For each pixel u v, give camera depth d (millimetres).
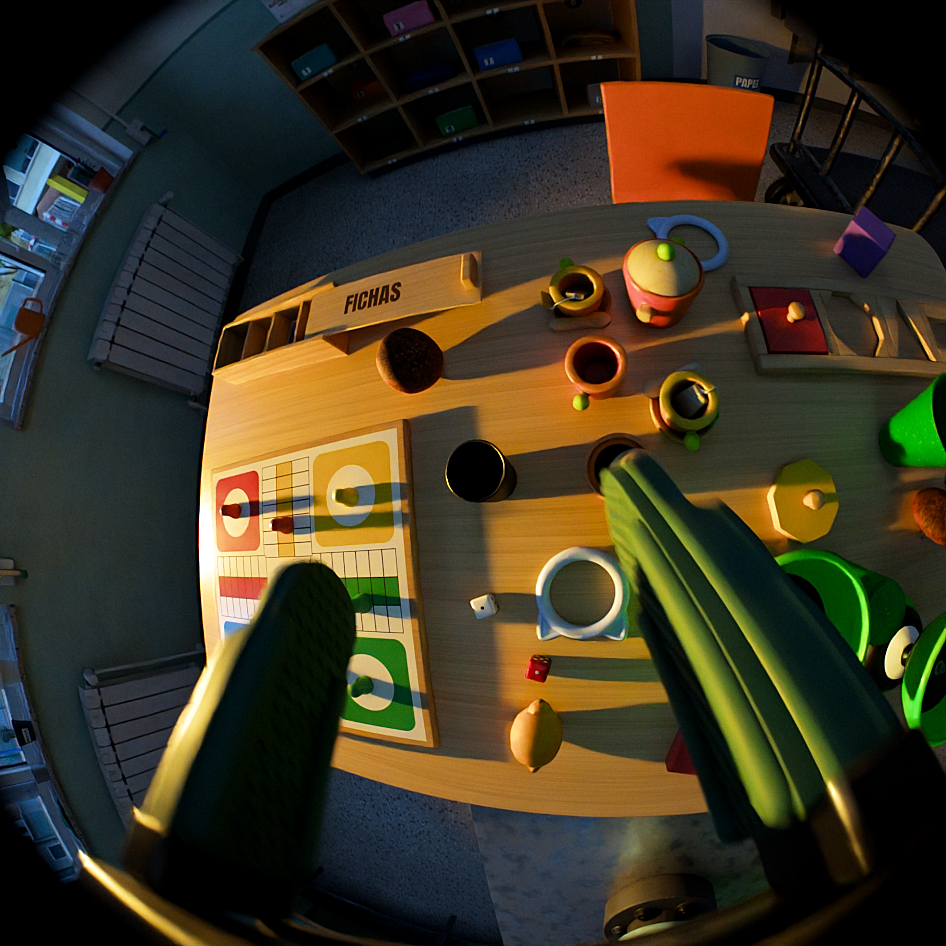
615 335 344
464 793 334
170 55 549
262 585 434
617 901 270
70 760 591
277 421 472
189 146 1098
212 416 530
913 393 223
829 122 743
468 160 1311
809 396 274
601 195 1099
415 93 1002
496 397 375
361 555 390
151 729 922
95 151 660
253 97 1002
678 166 526
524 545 350
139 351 1058
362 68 980
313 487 421
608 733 301
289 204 1693
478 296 343
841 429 259
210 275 1353
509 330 379
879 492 237
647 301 280
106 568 989
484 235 405
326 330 401
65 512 839
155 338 1124
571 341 357
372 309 383
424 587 376
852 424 254
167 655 1187
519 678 335
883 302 226
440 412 393
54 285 732
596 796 292
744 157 445
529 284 379
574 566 333
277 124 1220
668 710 286
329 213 1539
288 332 479
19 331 600
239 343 507
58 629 736
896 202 468
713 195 565
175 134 985
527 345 371
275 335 455
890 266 231
